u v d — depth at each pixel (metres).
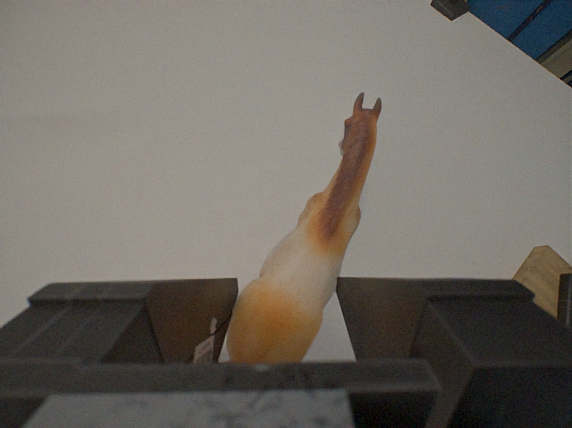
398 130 0.332
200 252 0.240
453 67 0.397
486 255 0.279
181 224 0.248
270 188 0.275
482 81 0.394
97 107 0.285
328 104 0.333
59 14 0.331
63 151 0.260
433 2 0.450
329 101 0.335
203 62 0.332
